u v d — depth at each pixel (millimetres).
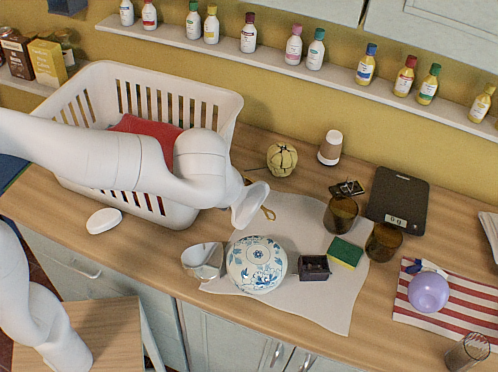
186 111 1113
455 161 1088
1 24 1389
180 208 911
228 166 588
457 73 913
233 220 669
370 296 908
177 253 954
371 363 799
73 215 1003
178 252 956
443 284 818
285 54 1005
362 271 952
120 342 927
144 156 455
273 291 903
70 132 420
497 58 563
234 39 1084
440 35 580
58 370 812
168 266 928
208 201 505
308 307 881
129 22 1104
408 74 908
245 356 1079
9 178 1626
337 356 815
